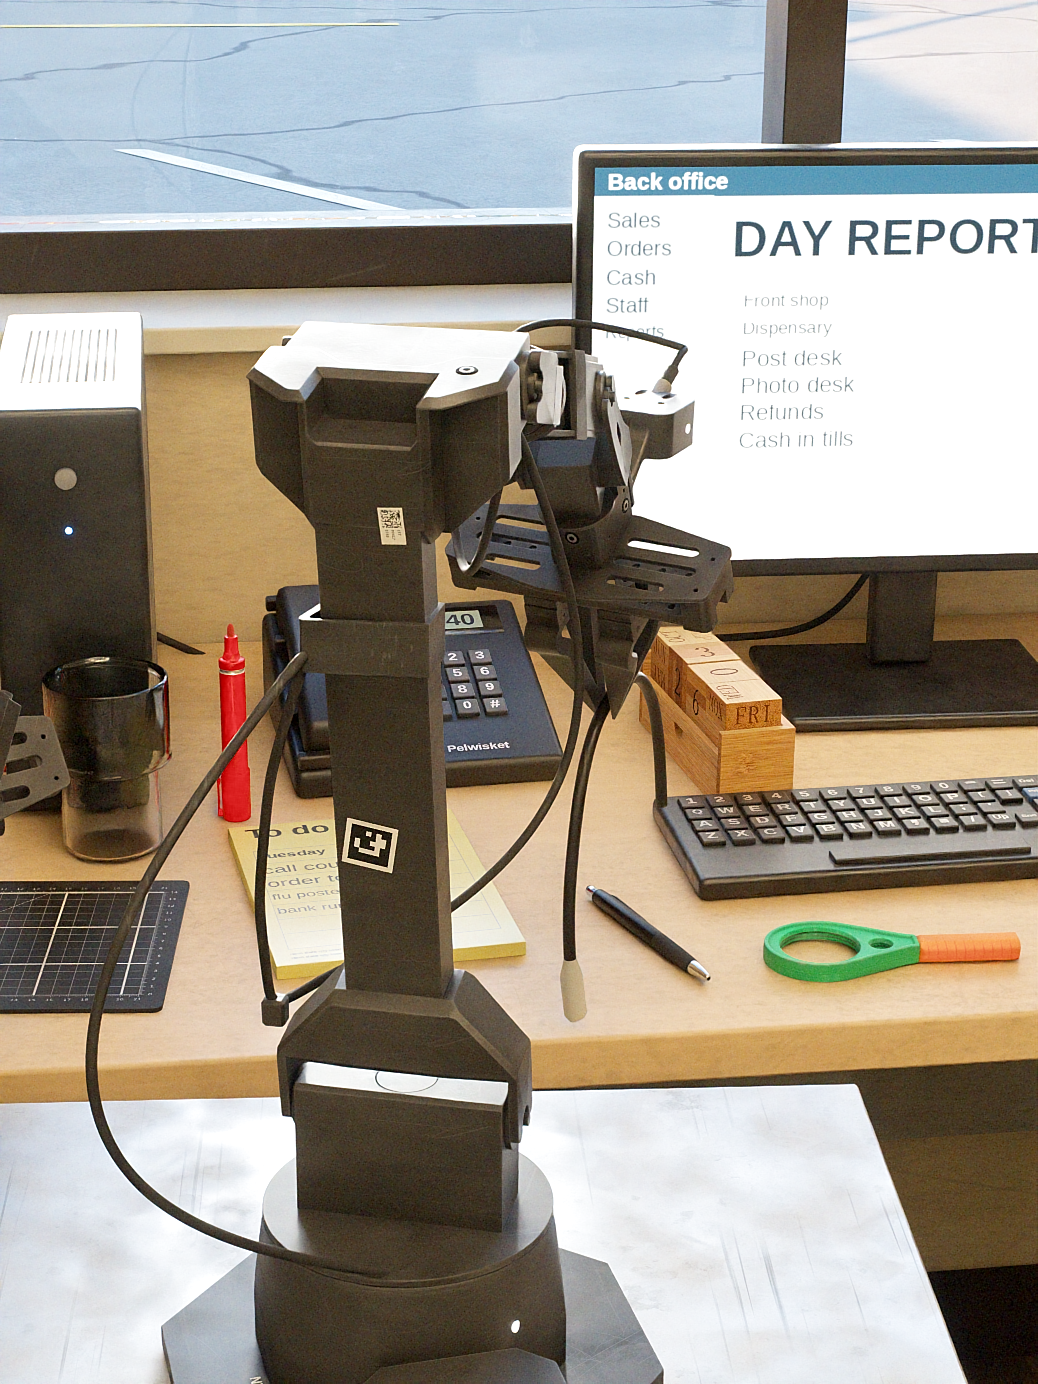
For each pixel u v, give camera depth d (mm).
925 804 1707
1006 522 1924
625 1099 1334
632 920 1555
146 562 1671
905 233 1841
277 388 920
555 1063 1435
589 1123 1311
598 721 1400
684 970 1508
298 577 2057
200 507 2026
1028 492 1918
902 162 1824
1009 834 1667
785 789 1748
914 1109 2289
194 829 1705
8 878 1629
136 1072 1402
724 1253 1198
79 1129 1301
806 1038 1452
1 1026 1440
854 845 1648
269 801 992
